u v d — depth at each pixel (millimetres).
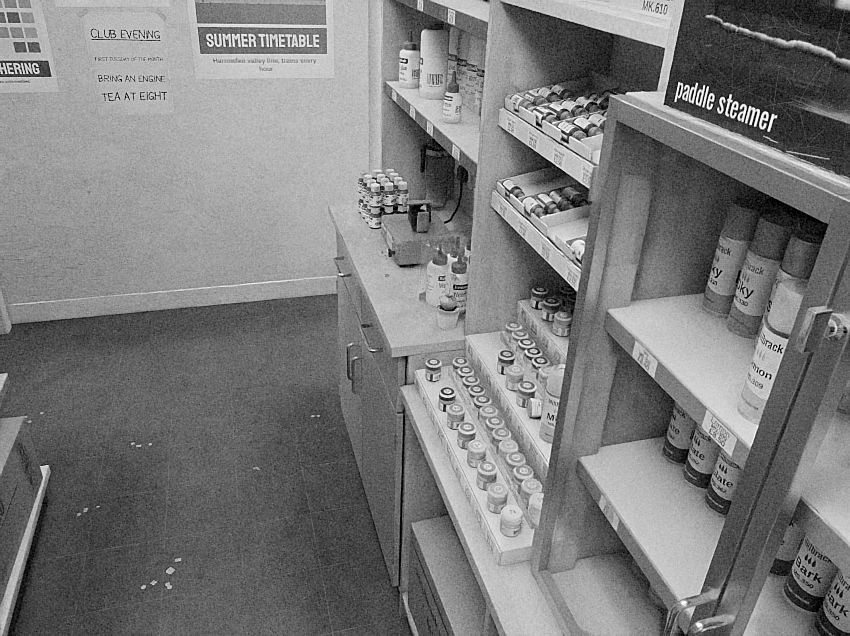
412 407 1460
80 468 2401
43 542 2115
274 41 2939
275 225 3339
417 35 2003
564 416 921
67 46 2745
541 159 1356
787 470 543
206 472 2407
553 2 999
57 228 3072
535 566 1076
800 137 533
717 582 642
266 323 3305
